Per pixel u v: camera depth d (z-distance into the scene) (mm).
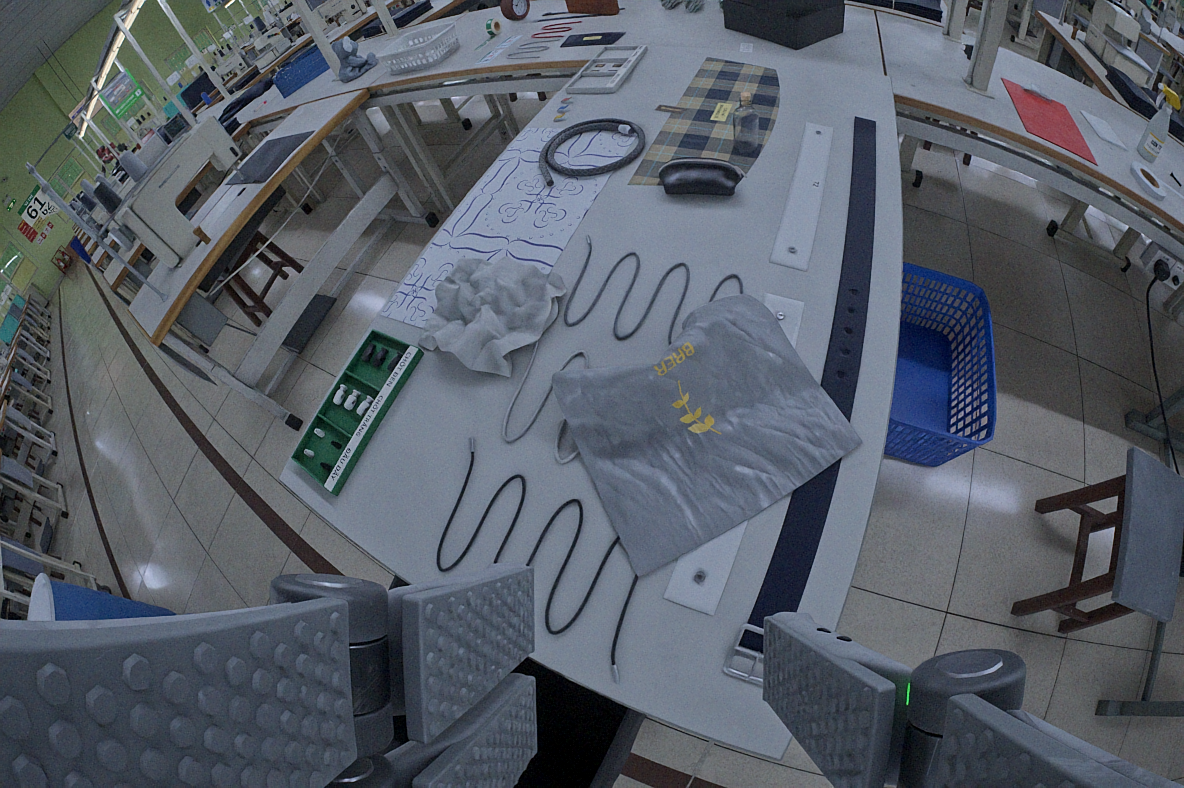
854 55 858
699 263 560
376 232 2055
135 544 1570
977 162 1546
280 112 1736
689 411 454
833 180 586
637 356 515
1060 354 1057
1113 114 608
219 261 1275
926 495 1023
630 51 920
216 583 1365
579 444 467
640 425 460
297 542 1385
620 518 424
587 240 617
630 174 677
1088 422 922
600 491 442
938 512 991
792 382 452
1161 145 432
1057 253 1228
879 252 509
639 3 1253
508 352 558
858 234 526
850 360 449
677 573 393
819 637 81
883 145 606
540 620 398
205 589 1360
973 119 681
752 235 565
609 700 934
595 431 466
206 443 1751
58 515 1892
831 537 374
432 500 484
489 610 88
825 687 66
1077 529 800
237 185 1328
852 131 635
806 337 478
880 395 425
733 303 466
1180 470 665
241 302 1910
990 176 1490
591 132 762
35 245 5397
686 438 449
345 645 51
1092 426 910
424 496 488
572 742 893
